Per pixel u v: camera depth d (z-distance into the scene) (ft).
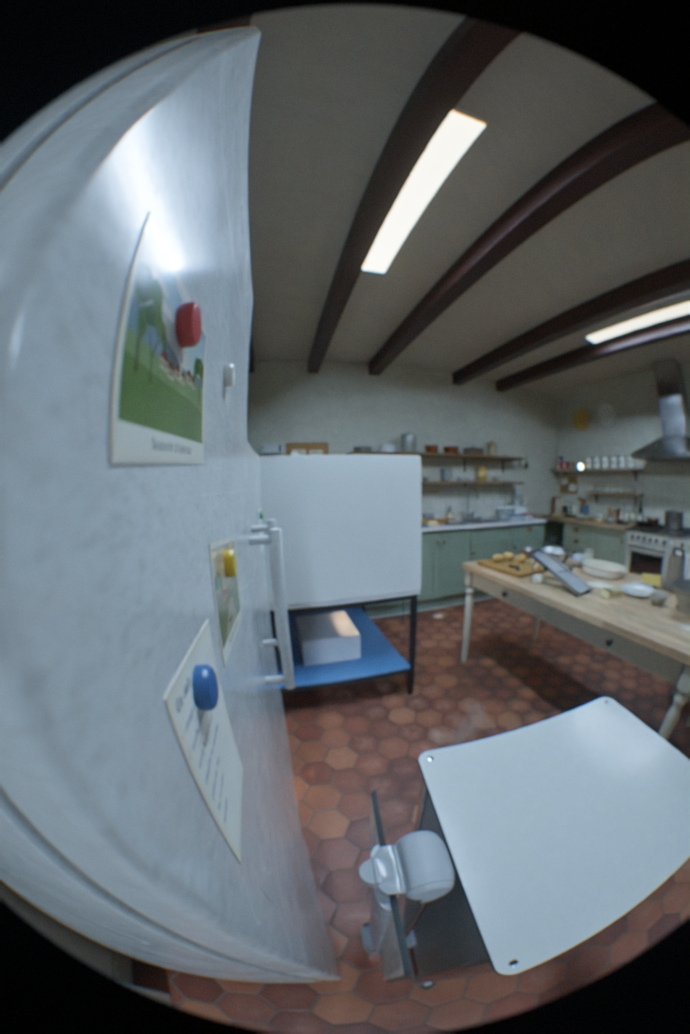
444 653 7.770
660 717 3.408
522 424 13.120
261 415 10.497
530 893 0.466
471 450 11.986
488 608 10.537
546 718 4.634
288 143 1.983
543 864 0.591
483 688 6.025
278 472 4.944
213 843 0.314
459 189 2.857
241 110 0.301
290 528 5.083
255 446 10.568
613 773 0.935
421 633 9.065
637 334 5.516
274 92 1.006
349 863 2.325
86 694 0.181
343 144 2.091
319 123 1.665
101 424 0.251
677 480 7.531
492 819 0.933
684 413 6.426
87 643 0.204
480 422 12.553
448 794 1.147
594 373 9.688
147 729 0.274
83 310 0.173
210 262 0.582
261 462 4.858
